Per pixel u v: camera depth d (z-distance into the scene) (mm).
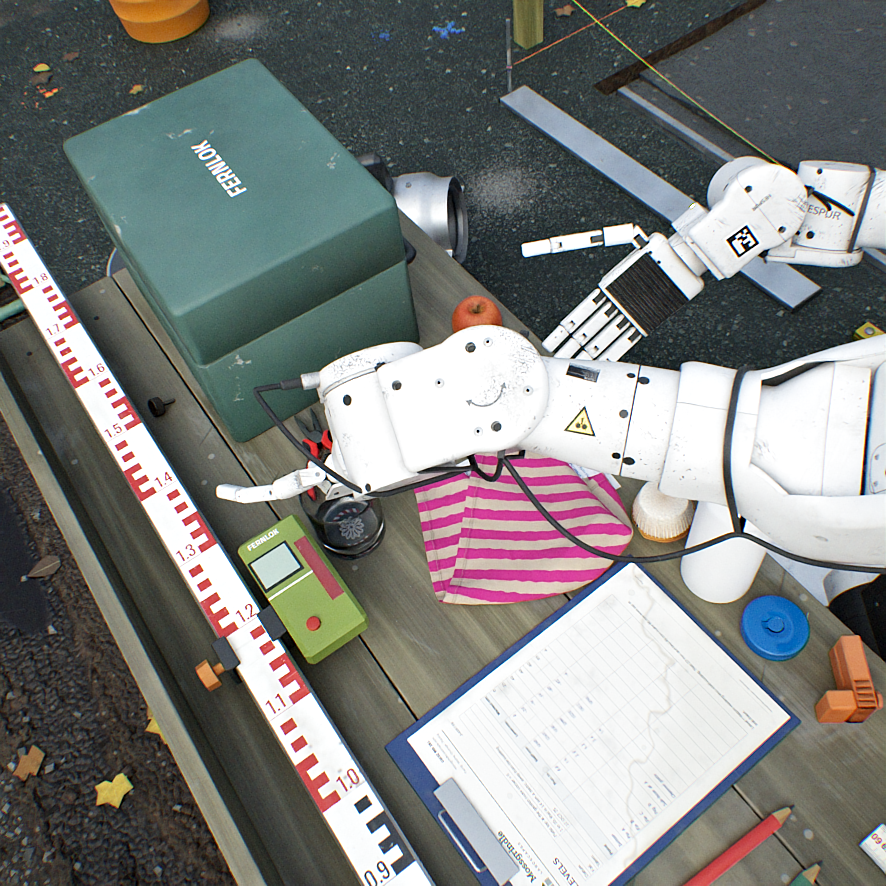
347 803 780
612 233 928
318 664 903
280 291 932
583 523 927
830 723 820
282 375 1023
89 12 3275
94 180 1009
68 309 1147
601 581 919
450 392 565
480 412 560
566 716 843
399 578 948
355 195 948
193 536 943
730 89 2710
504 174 2526
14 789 1673
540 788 809
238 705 887
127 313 1218
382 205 936
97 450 1088
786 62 2770
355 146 2667
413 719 862
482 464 1017
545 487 986
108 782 1658
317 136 1013
